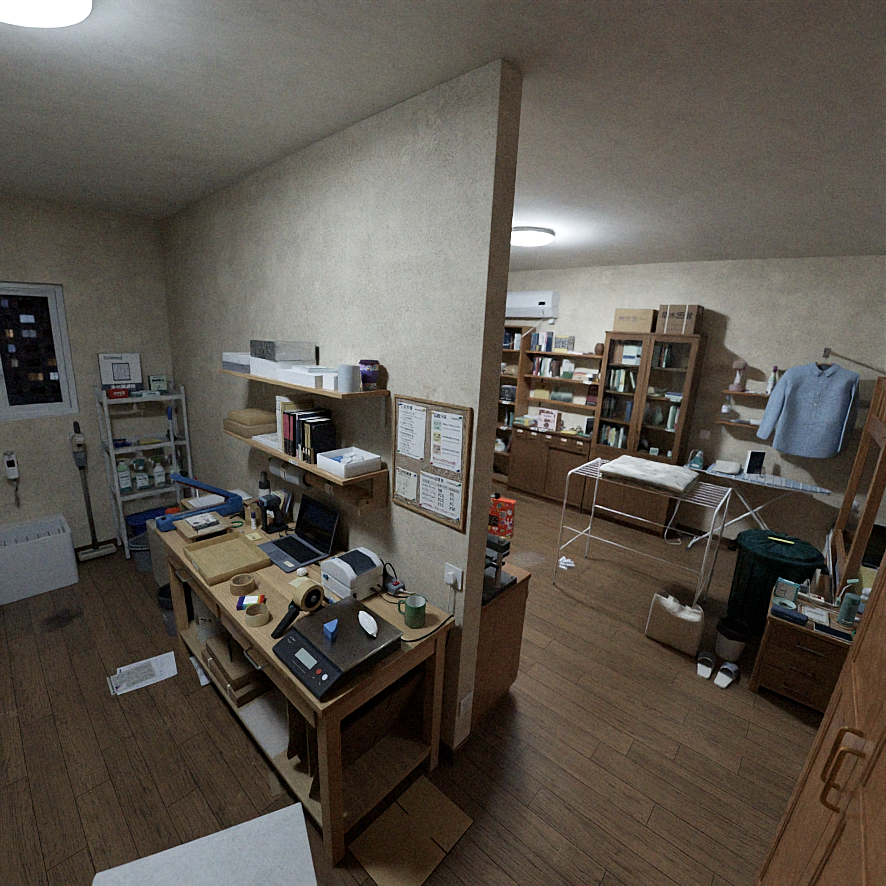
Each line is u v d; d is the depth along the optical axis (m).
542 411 4.918
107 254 3.074
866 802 0.705
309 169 1.884
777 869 1.145
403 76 1.319
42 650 2.320
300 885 0.719
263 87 1.402
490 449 1.563
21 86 1.367
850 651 1.103
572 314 4.777
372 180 1.629
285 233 2.090
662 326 3.920
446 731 1.845
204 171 2.209
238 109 1.554
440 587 1.725
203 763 1.776
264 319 2.358
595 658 2.533
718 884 1.411
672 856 1.503
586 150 1.780
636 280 4.270
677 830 1.594
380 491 1.822
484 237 1.336
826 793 0.809
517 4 0.991
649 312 3.972
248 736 1.921
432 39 1.137
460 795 1.715
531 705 2.180
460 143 1.339
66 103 1.494
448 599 1.668
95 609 2.707
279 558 1.979
